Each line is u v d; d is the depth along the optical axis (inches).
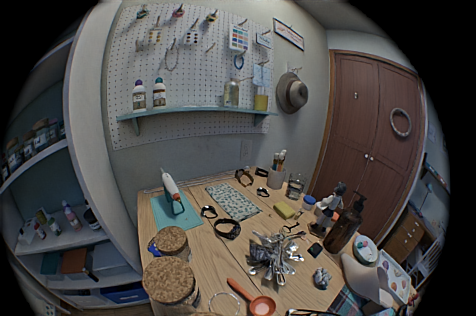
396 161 20.78
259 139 32.31
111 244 21.07
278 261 10.15
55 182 12.16
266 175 29.10
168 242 10.22
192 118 21.76
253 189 25.22
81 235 11.69
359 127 31.87
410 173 15.28
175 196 16.27
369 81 18.75
